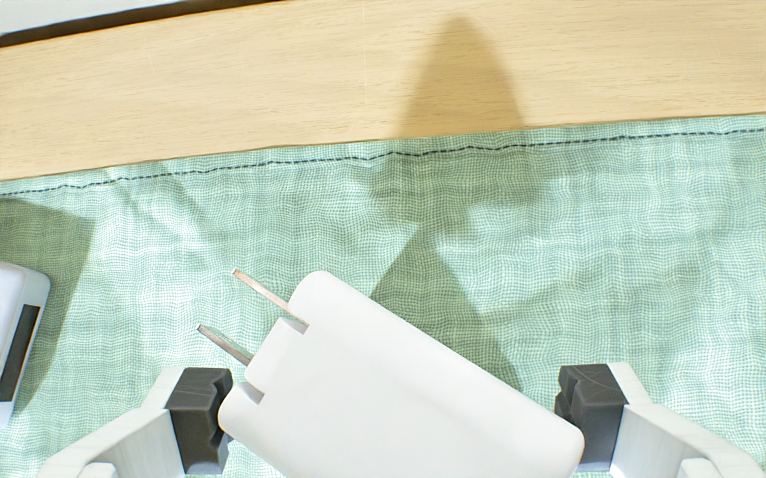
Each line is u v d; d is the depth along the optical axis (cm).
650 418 10.6
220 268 18.9
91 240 19.9
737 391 16.1
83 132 21.0
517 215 18.0
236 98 20.4
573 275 17.4
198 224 19.4
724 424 15.9
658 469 10.5
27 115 21.6
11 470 18.4
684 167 17.7
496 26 19.7
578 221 17.8
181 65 21.0
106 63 21.6
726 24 18.6
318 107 19.9
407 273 18.1
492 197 18.3
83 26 24.9
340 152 19.3
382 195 18.7
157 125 20.6
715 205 17.3
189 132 20.4
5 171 21.2
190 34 21.3
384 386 10.8
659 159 17.9
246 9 21.2
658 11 19.0
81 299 19.4
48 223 20.3
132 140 20.6
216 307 18.6
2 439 18.7
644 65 18.7
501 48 19.5
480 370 11.3
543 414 10.8
